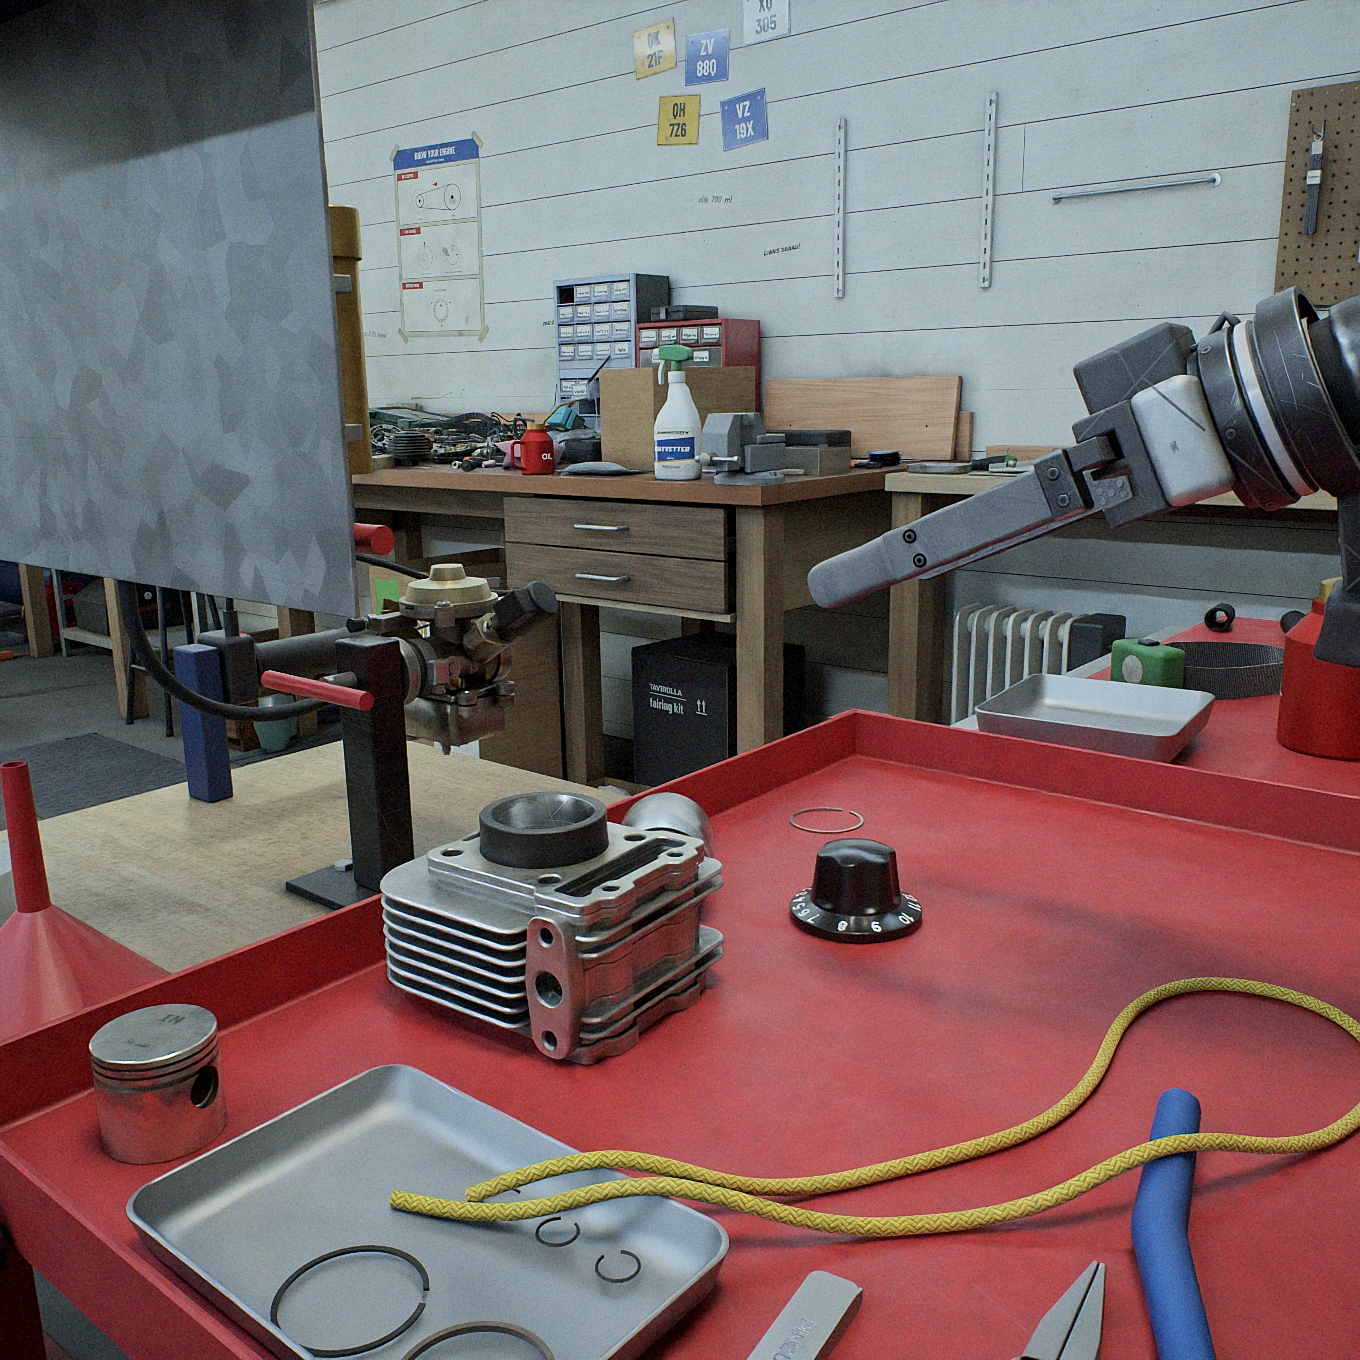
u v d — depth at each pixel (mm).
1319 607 828
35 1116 424
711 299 3438
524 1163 384
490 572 3318
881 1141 402
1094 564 2891
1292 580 2627
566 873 464
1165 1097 399
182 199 574
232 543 602
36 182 658
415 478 3033
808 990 503
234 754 3891
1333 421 385
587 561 2738
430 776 958
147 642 745
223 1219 367
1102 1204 369
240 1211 370
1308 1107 416
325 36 4252
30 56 637
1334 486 403
